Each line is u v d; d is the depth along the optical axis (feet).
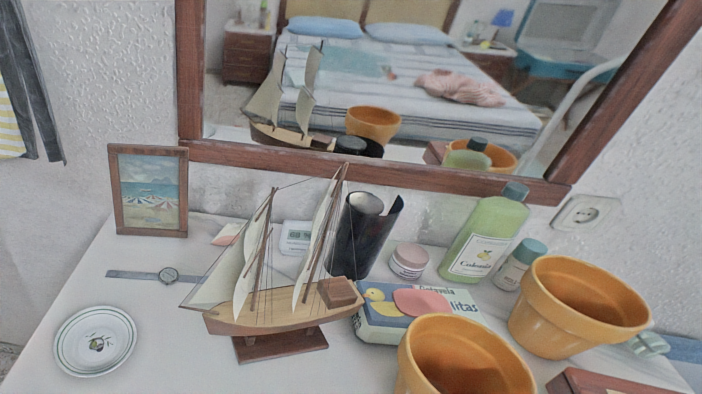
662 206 2.222
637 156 2.070
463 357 1.680
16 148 2.095
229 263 1.555
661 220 2.277
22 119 2.280
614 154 2.084
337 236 2.199
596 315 1.917
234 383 1.788
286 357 1.905
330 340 1.993
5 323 4.499
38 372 1.790
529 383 1.415
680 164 2.057
